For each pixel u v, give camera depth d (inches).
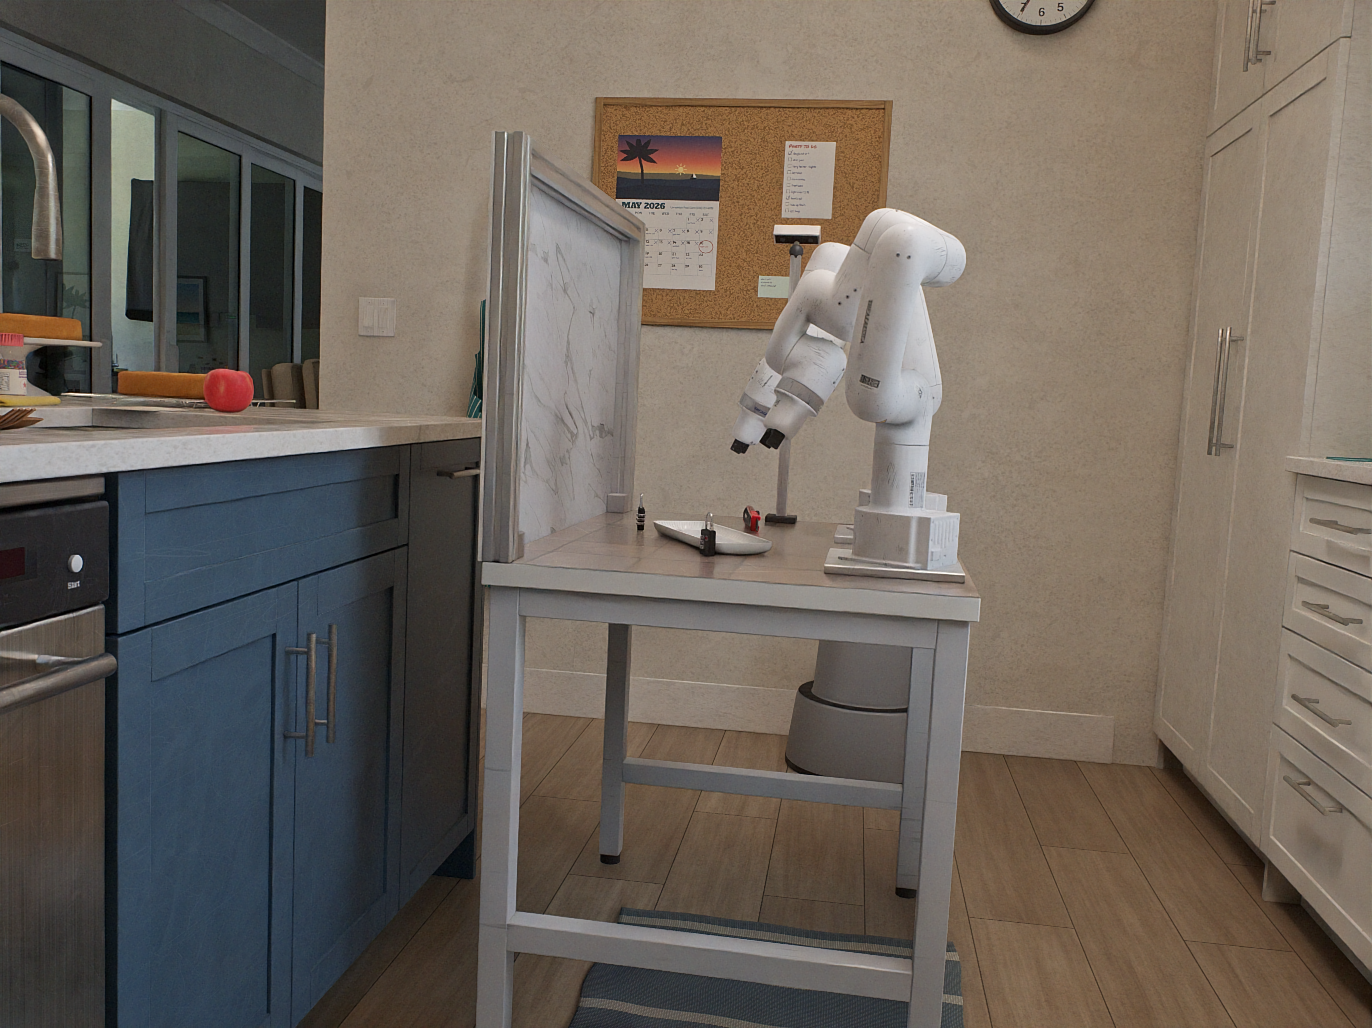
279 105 305.10
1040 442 133.72
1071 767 133.29
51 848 43.79
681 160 136.18
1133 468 132.51
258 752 59.06
